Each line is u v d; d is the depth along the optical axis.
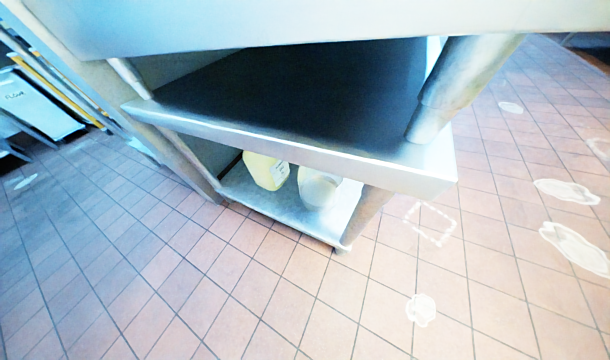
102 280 0.668
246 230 0.728
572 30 0.065
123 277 0.664
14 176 1.358
